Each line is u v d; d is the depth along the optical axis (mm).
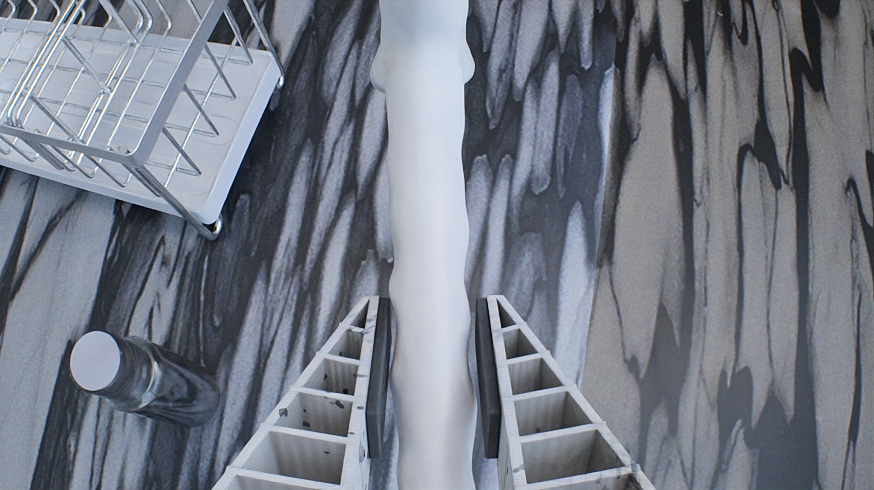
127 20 431
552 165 367
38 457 330
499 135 376
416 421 107
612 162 365
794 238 342
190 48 278
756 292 334
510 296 344
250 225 368
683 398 319
